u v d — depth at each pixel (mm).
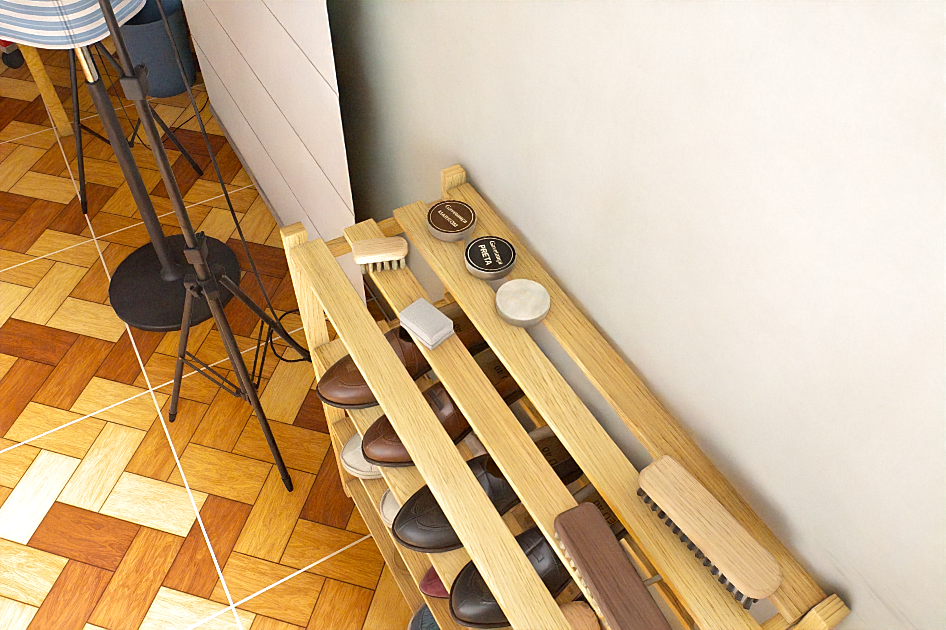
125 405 1805
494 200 1145
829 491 728
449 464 865
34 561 1560
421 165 1359
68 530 1604
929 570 652
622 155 816
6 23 1334
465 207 1112
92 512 1631
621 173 830
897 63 504
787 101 596
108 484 1674
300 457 1722
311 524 1620
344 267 1611
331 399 1167
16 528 1605
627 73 756
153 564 1560
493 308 1013
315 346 1258
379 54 1332
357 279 1547
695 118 695
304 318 1200
